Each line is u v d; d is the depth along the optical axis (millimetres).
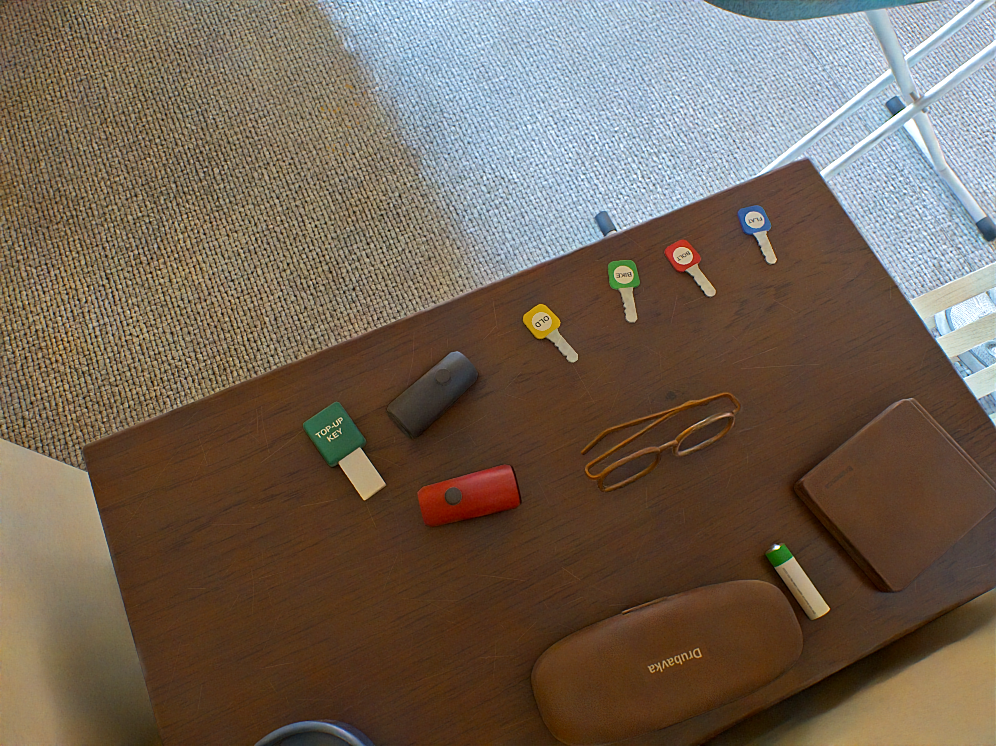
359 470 494
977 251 1548
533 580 480
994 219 1575
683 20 1741
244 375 1426
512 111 1645
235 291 1485
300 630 467
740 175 1600
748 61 1704
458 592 476
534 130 1629
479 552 485
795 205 579
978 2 1067
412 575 479
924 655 483
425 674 460
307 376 524
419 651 464
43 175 1567
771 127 1643
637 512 496
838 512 482
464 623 470
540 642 467
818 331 543
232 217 1541
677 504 498
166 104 1633
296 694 455
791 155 1262
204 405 515
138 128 1611
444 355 531
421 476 501
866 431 501
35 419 1389
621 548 488
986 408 1432
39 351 1434
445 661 462
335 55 1687
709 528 493
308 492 496
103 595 585
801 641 426
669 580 481
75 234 1521
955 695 394
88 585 568
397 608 472
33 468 559
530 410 518
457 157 1601
